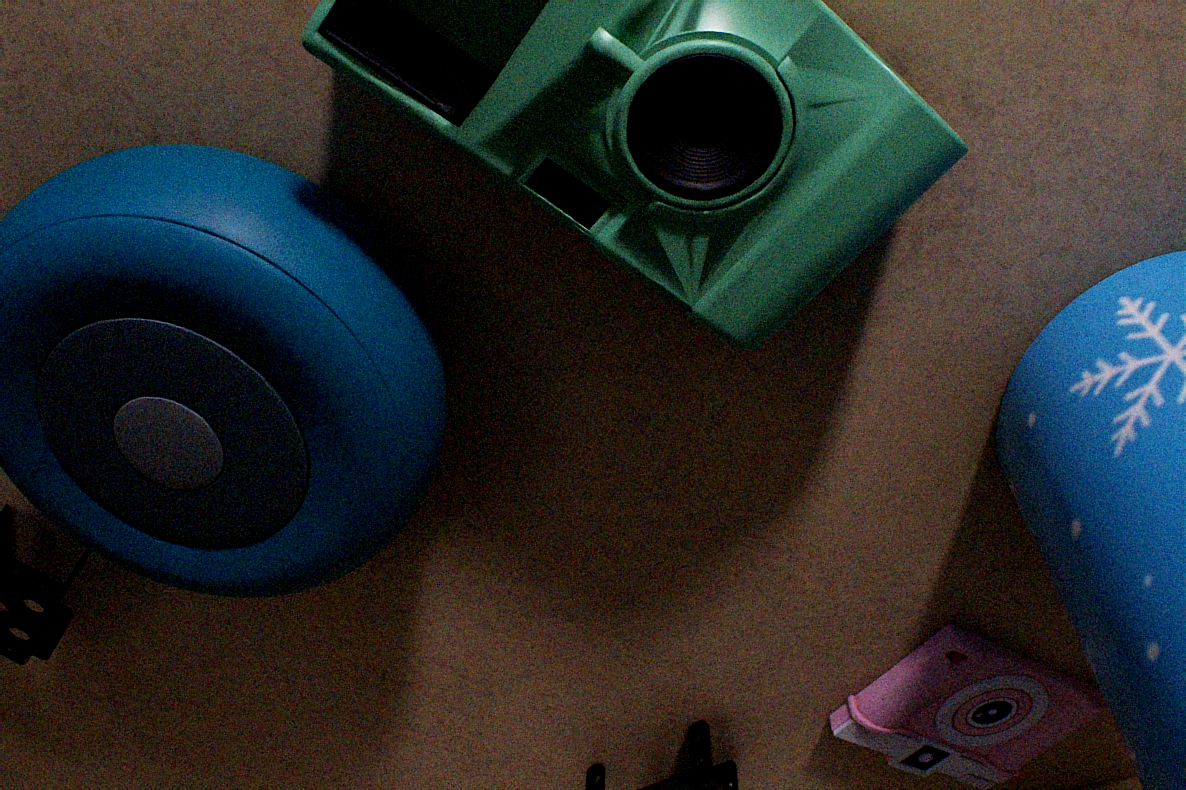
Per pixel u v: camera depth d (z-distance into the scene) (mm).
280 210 168
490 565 271
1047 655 291
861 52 141
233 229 161
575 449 242
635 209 161
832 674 298
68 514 202
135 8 174
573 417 235
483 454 244
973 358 219
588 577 272
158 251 159
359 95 185
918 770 321
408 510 204
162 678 321
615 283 211
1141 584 157
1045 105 178
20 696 339
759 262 165
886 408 229
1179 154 182
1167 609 148
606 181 157
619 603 279
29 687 334
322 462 188
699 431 236
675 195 157
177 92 185
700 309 172
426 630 291
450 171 196
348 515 196
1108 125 179
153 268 160
